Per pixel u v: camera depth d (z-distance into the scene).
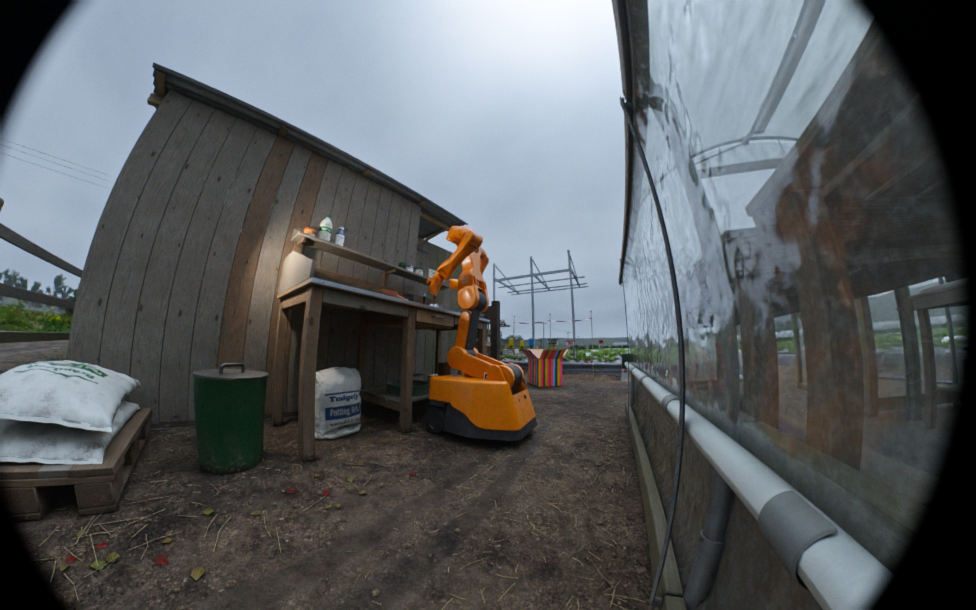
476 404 1.248
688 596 0.188
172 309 0.854
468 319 1.575
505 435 1.159
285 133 1.324
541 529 0.550
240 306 1.171
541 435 1.345
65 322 3.795
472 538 0.524
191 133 0.850
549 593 0.338
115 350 0.608
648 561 0.368
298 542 0.423
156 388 0.751
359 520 0.557
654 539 0.352
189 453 0.646
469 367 1.473
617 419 1.546
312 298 0.957
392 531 0.533
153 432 0.681
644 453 0.746
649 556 0.382
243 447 0.681
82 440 0.255
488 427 1.187
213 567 0.267
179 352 0.870
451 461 1.017
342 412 1.205
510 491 0.765
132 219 0.668
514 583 0.372
